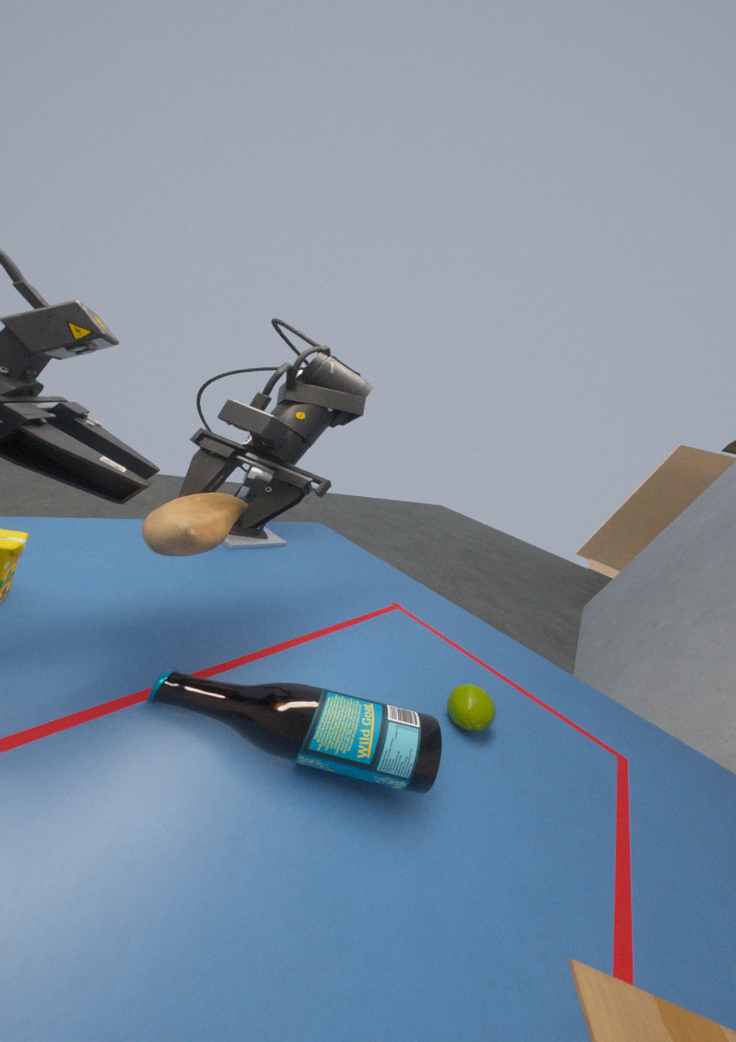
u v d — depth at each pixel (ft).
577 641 9.978
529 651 2.292
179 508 0.806
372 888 0.786
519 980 0.725
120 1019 0.525
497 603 10.709
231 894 0.696
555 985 0.737
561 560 24.677
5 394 0.650
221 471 1.128
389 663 1.623
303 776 0.974
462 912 0.802
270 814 0.856
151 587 1.542
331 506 15.444
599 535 32.087
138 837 0.729
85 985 0.542
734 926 0.997
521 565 17.802
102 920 0.608
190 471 1.114
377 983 0.651
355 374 1.201
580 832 1.115
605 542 31.825
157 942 0.606
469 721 1.303
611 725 1.783
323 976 0.636
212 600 1.608
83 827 0.714
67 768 0.800
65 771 0.793
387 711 1.017
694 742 3.106
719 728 2.993
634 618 7.350
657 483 29.904
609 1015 0.713
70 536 1.700
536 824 1.087
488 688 1.713
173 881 0.685
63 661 1.052
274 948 0.647
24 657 1.021
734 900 1.076
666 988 0.800
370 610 2.059
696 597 5.560
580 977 0.755
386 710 1.021
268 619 1.620
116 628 1.248
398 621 2.051
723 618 4.369
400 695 1.438
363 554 2.994
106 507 7.620
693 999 0.798
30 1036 0.488
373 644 1.727
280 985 0.609
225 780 0.894
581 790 1.288
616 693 5.213
